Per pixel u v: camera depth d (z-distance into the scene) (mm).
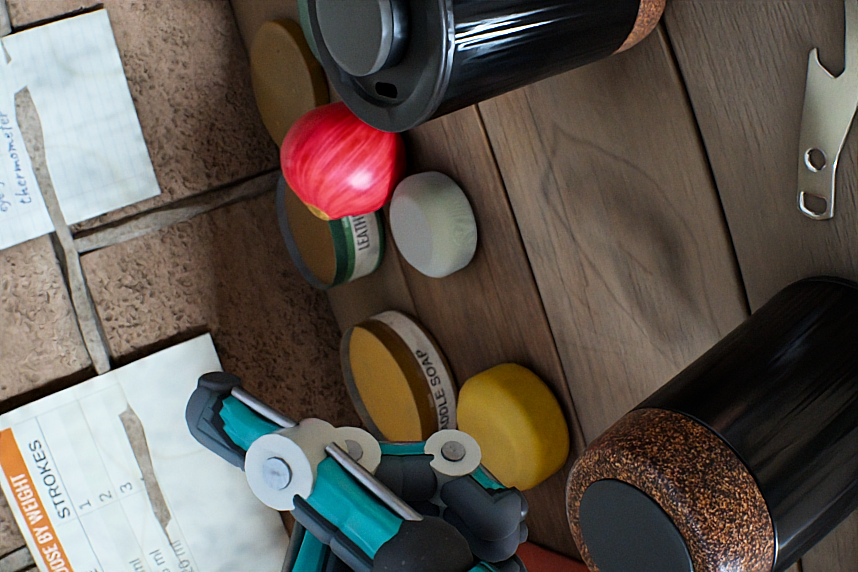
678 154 334
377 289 610
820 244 288
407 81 268
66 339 590
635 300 387
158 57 636
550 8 261
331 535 109
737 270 331
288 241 619
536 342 466
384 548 106
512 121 417
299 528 123
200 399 117
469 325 520
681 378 253
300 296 687
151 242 627
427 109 258
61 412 576
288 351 678
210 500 628
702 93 311
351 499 109
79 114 595
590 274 408
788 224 298
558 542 518
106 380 595
